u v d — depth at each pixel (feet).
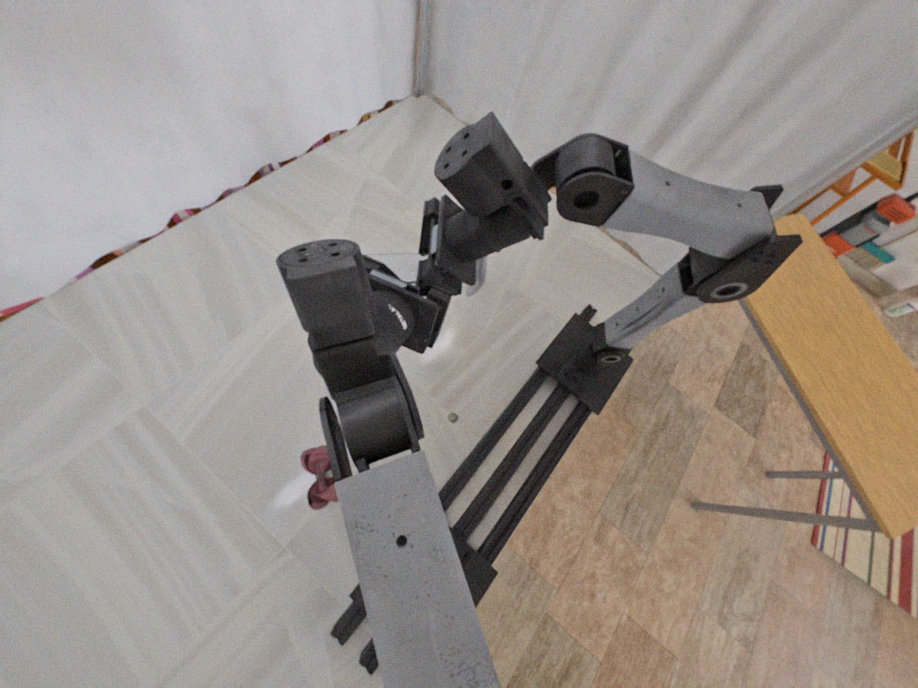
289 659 1.734
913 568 5.751
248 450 2.033
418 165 3.098
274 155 2.757
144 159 2.112
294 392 2.199
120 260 2.292
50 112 1.644
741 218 1.079
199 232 2.470
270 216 2.625
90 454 1.883
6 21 1.417
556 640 4.433
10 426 1.861
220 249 2.453
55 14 1.478
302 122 2.730
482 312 2.672
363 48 2.732
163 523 1.835
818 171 2.050
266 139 2.620
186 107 2.065
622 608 4.714
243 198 2.638
